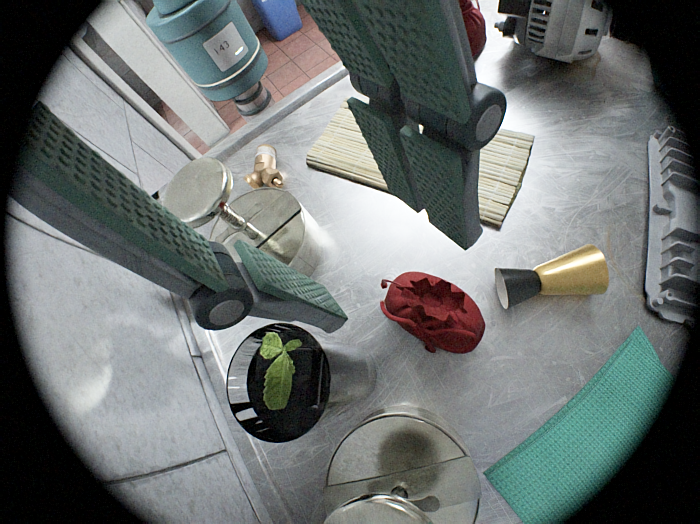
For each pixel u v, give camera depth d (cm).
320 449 26.5
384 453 21.3
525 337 25.9
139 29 114.9
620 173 28.8
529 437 22.9
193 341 32.6
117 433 17.9
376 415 22.5
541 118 33.4
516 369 25.2
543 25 29.8
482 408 24.7
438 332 22.2
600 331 24.4
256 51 103.2
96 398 18.1
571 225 28.3
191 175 23.5
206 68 95.9
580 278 23.1
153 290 31.7
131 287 28.7
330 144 38.0
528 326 26.2
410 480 20.0
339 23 8.7
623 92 32.0
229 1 86.4
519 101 34.9
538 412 23.5
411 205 16.4
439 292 22.0
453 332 22.1
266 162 37.7
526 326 26.2
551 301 26.4
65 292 20.9
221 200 22.0
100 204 5.7
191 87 148.6
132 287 28.8
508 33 34.7
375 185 34.8
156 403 22.7
